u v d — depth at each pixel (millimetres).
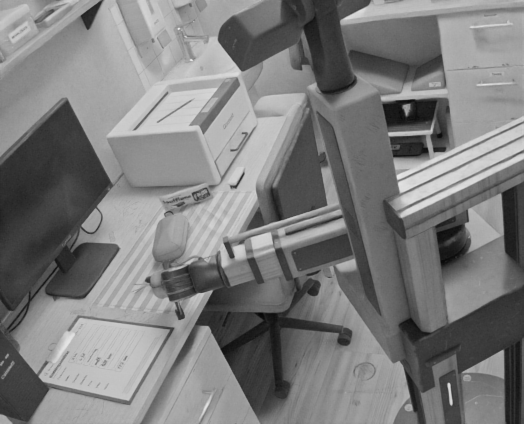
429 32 2634
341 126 917
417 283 1074
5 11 1606
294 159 1730
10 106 1782
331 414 2022
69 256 1788
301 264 1276
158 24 2272
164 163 1937
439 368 1203
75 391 1408
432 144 2909
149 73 2391
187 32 2628
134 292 1637
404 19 2636
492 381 1874
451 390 1256
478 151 1043
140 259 1747
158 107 2097
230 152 1979
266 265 1278
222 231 1735
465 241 1304
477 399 1723
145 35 2251
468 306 1169
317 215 1258
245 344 2387
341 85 932
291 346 2310
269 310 1876
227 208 1818
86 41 2073
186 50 2486
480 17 2204
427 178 1027
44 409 1392
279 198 1618
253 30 852
